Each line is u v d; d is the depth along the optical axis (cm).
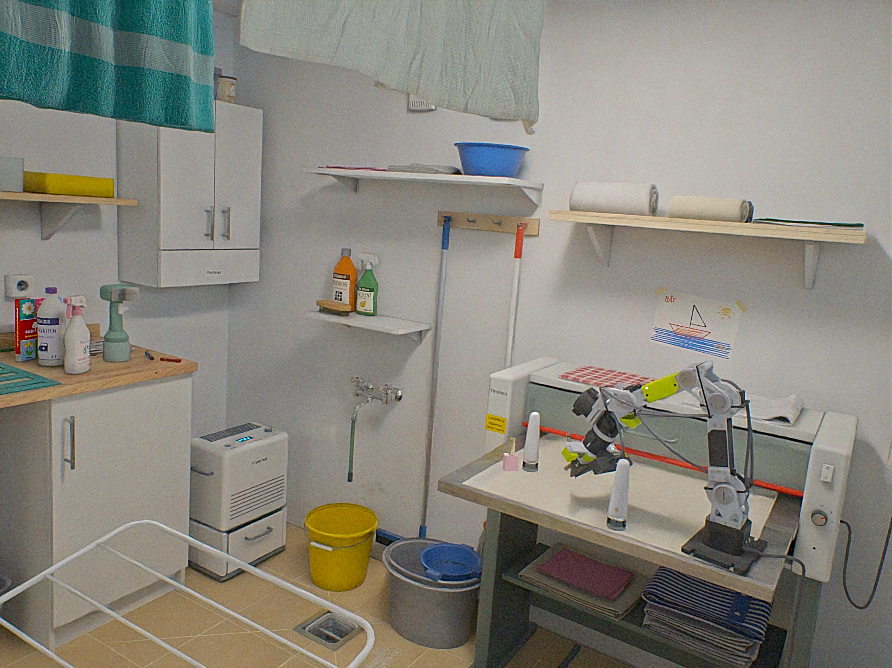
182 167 271.2
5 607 239.2
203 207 282.1
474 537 273.6
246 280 306.5
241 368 334.8
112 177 276.6
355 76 280.3
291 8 45.2
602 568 225.6
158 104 115.3
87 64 106.2
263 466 282.0
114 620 248.0
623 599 209.9
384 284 283.8
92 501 228.1
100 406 225.0
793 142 200.7
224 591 269.7
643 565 238.0
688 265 219.5
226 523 270.3
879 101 189.2
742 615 190.8
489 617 225.6
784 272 205.4
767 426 182.4
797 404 192.9
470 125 255.1
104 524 233.1
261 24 43.7
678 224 196.5
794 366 206.7
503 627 235.5
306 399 314.2
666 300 224.2
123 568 242.1
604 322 236.0
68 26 103.5
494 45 63.8
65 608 226.5
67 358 222.3
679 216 199.9
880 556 200.6
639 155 223.9
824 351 202.2
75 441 219.8
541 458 198.1
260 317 324.2
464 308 264.8
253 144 298.6
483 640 227.8
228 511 270.0
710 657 191.0
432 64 58.6
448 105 62.2
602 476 188.4
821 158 197.5
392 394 282.8
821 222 180.2
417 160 268.9
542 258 245.5
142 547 247.2
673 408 194.8
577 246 238.2
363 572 279.3
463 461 272.5
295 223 306.2
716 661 190.2
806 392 205.8
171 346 311.7
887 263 192.0
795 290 204.4
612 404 158.6
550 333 247.0
